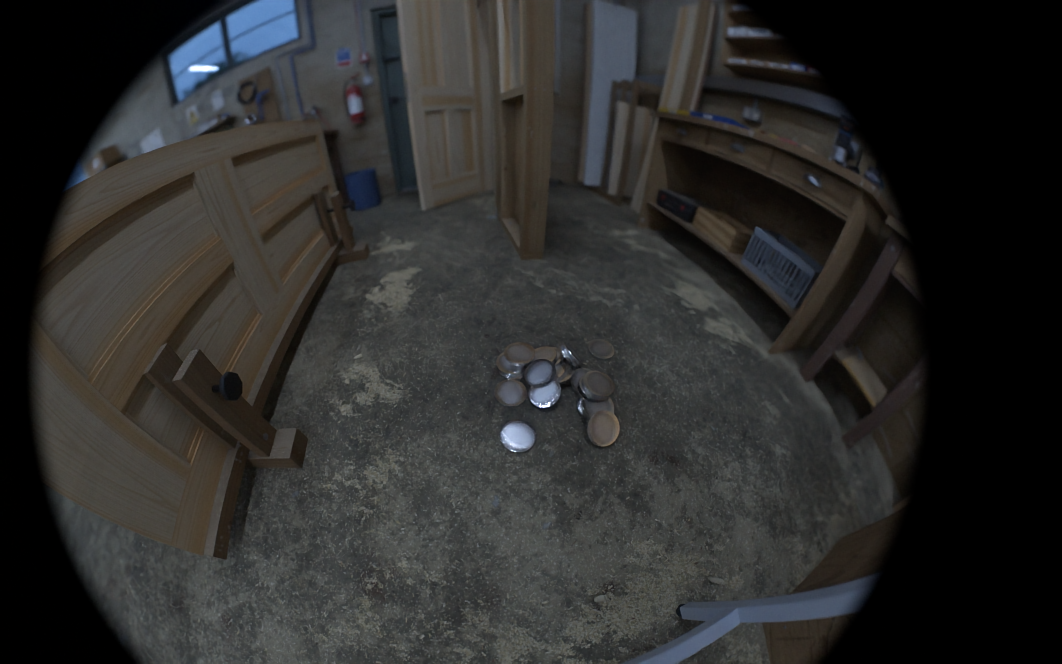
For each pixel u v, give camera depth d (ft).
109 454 0.733
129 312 0.997
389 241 5.468
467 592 1.611
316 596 1.518
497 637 1.382
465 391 2.798
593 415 2.329
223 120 4.541
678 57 3.209
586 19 3.915
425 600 1.570
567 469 2.208
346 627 1.383
